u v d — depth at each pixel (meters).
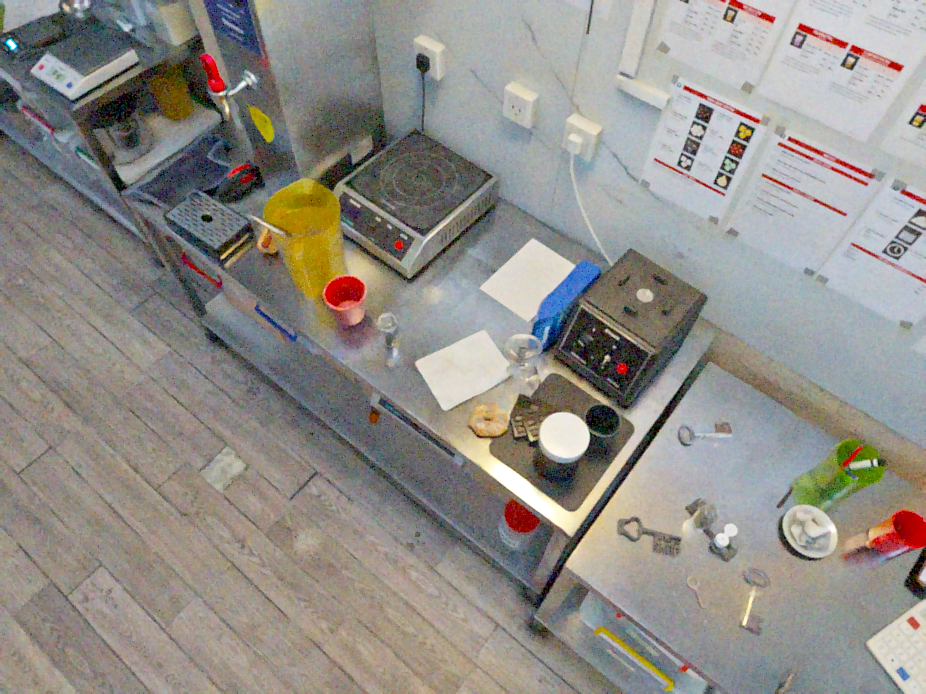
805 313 1.534
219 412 2.440
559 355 1.637
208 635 2.039
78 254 2.815
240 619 2.065
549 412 1.549
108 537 2.189
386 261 1.787
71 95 2.116
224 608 2.081
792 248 1.434
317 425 2.422
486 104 1.746
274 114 1.590
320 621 2.068
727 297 1.659
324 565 2.158
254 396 2.478
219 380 2.511
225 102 1.508
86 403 2.446
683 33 1.262
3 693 1.942
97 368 2.525
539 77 1.567
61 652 2.003
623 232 1.741
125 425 2.403
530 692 1.977
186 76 2.821
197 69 2.709
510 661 2.021
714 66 1.267
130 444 2.365
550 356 1.666
